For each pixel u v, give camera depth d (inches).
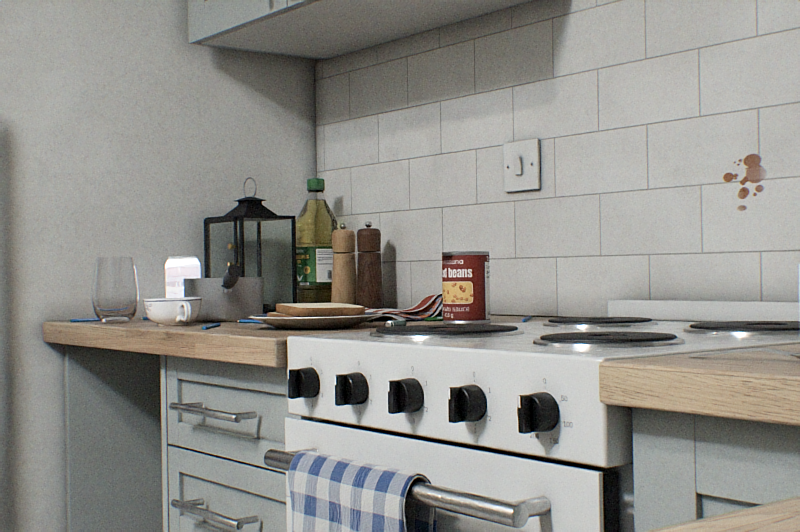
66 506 84.51
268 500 61.74
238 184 93.66
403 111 88.25
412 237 87.58
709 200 65.41
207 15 86.71
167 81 89.93
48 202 84.07
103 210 86.62
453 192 83.59
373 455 51.21
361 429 54.05
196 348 64.12
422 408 48.71
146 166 88.78
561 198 74.81
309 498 50.13
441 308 75.53
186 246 90.77
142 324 75.63
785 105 61.37
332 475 49.08
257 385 61.90
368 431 51.66
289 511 57.02
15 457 82.42
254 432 62.85
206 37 87.04
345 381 51.74
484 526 45.27
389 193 89.85
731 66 64.09
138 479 87.24
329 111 96.45
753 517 14.91
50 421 84.00
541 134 76.21
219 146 92.64
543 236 76.20
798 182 60.80
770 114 62.12
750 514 15.09
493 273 80.23
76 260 85.31
